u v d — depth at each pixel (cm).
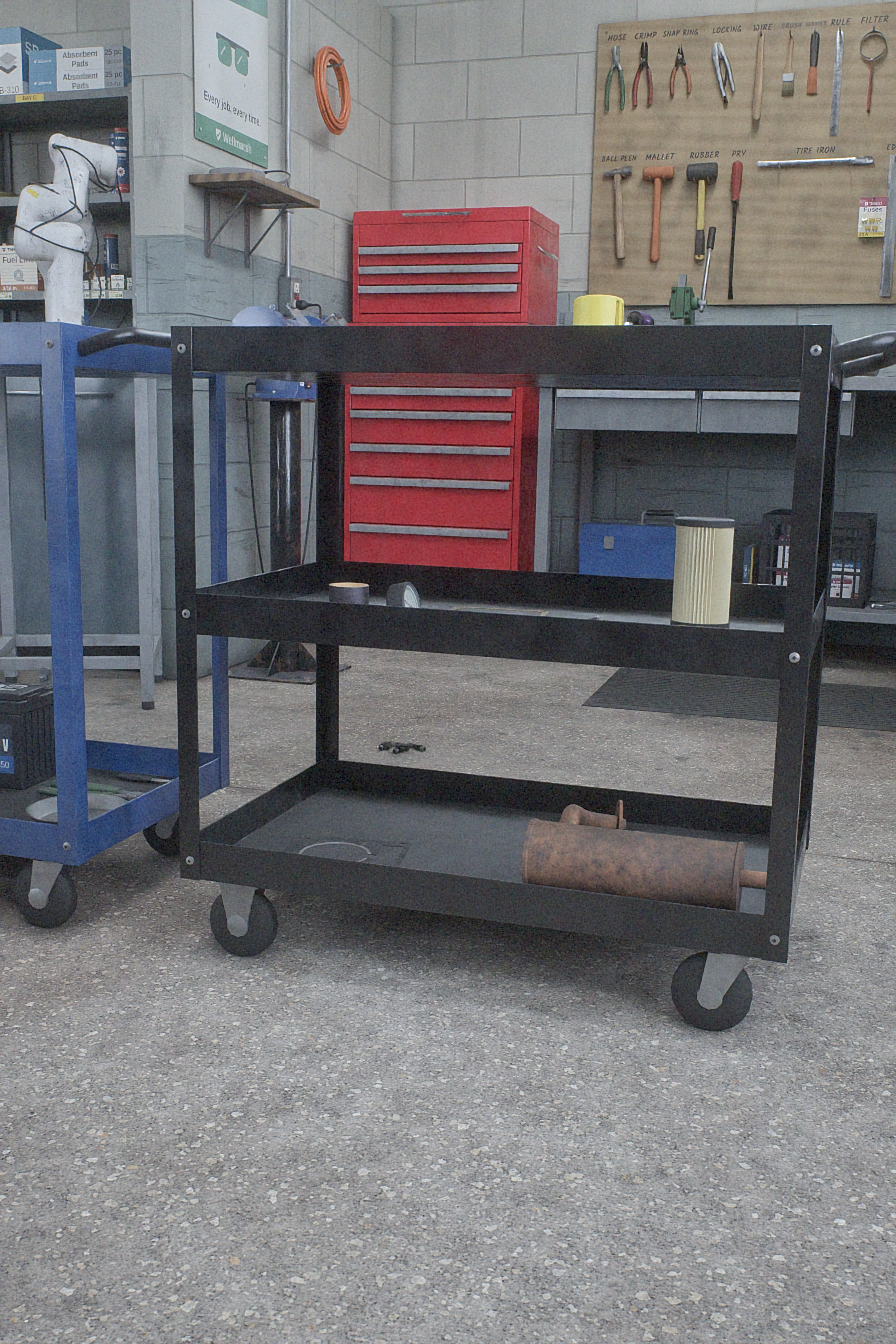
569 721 331.9
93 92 469.7
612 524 437.2
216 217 364.8
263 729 316.1
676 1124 140.2
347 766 219.6
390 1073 149.9
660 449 472.6
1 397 348.4
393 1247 118.2
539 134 467.2
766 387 179.1
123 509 374.6
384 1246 118.3
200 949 183.8
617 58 451.4
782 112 439.5
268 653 389.4
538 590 204.2
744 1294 112.8
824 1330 108.5
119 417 370.0
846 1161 133.8
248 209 381.4
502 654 158.1
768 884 152.4
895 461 448.6
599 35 453.5
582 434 473.6
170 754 225.3
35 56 477.3
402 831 198.6
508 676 390.0
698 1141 137.0
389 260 444.3
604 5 453.1
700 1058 155.1
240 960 180.4
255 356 161.6
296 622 166.0
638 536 429.3
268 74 387.7
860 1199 127.2
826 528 189.5
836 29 430.2
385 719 329.6
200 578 371.9
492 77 469.0
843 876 220.0
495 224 431.1
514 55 465.3
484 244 430.9
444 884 165.7
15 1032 157.9
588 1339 106.8
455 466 444.1
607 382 173.2
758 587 193.6
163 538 366.5
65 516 172.4
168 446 361.2
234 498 387.8
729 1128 139.6
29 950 182.2
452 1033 160.1
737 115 444.0
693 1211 124.6
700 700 359.3
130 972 175.7
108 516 376.5
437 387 474.5
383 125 475.3
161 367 192.7
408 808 210.6
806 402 142.2
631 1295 112.4
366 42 454.8
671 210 455.9
